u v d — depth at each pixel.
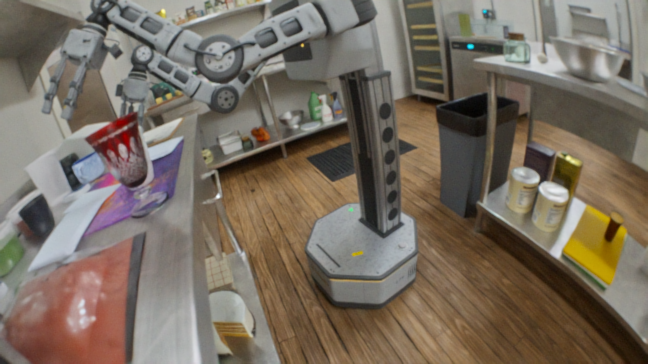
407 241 1.041
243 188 2.408
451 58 2.378
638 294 0.324
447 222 1.394
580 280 0.590
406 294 1.106
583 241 0.664
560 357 0.529
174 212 0.358
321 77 0.692
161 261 0.270
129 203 0.426
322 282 1.136
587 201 1.025
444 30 2.313
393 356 0.881
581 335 0.528
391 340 0.943
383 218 1.059
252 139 2.888
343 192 1.948
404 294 1.110
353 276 0.977
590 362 0.411
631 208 0.741
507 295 0.885
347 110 0.965
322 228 1.264
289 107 3.237
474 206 1.342
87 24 0.395
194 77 0.785
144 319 0.202
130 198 0.445
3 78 0.527
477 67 0.844
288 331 1.118
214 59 0.476
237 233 1.855
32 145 0.687
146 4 2.220
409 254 0.982
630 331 0.275
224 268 1.214
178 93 2.201
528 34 1.765
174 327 0.190
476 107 1.355
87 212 0.420
